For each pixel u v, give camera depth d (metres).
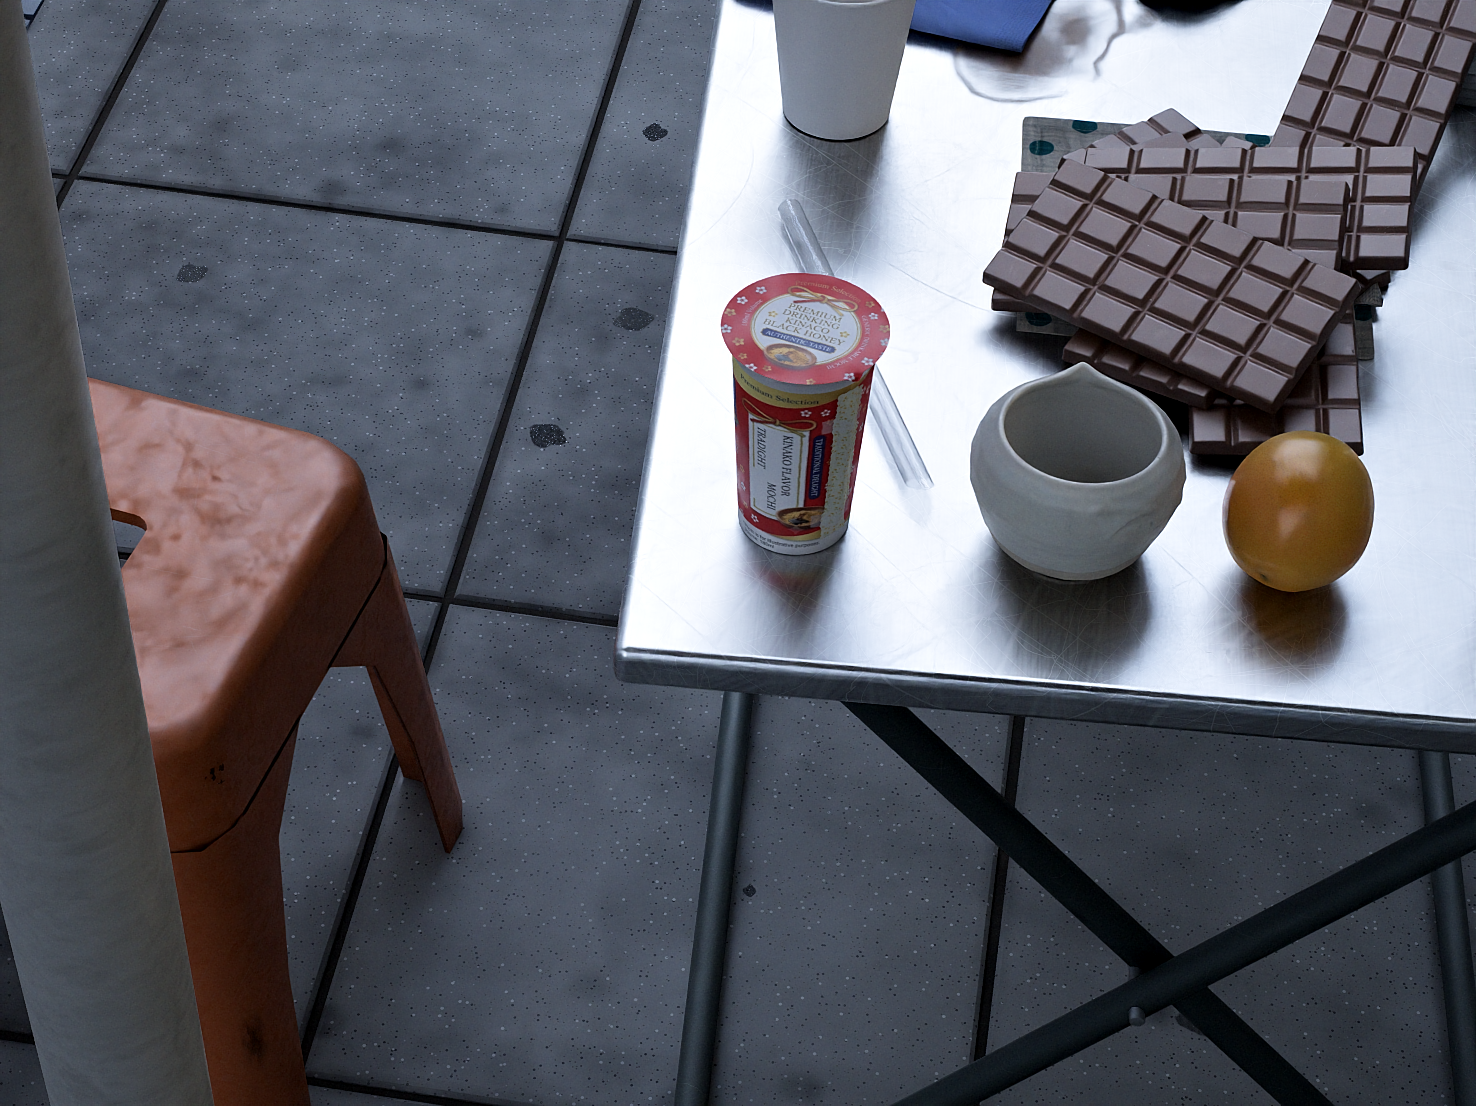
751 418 1.198
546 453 2.090
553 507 2.052
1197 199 1.353
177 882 1.507
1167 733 1.917
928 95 1.487
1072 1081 1.721
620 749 1.892
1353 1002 1.768
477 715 1.909
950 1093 1.489
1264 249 1.322
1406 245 1.325
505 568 2.009
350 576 1.598
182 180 2.299
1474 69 1.477
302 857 1.821
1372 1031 1.753
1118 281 1.333
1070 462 1.273
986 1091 1.478
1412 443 1.312
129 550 2.010
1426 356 1.354
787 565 1.245
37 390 0.460
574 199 2.304
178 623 1.512
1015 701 1.206
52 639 0.496
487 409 2.122
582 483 2.070
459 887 1.809
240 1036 1.583
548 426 2.109
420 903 1.799
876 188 1.431
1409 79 1.436
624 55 2.438
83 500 0.483
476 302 2.206
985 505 1.217
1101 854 1.843
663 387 1.324
